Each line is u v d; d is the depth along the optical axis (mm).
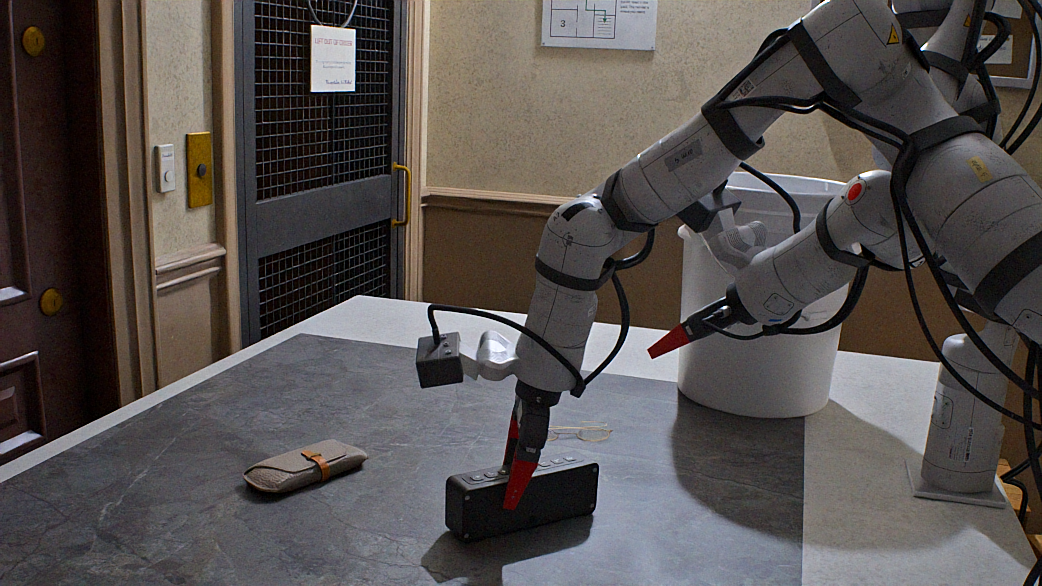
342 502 1122
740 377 1449
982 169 675
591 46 2480
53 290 1448
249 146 1849
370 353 1720
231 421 1361
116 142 1465
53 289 1449
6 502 1066
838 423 1449
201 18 1638
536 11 2506
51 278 1450
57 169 1431
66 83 1425
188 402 1430
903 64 772
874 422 1457
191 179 1667
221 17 1660
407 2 2457
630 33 2437
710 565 1004
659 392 1567
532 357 969
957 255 687
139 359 1576
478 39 2577
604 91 2502
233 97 1745
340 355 1701
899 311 2393
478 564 992
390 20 2402
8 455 1395
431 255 2786
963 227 676
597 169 2562
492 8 2543
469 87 2620
